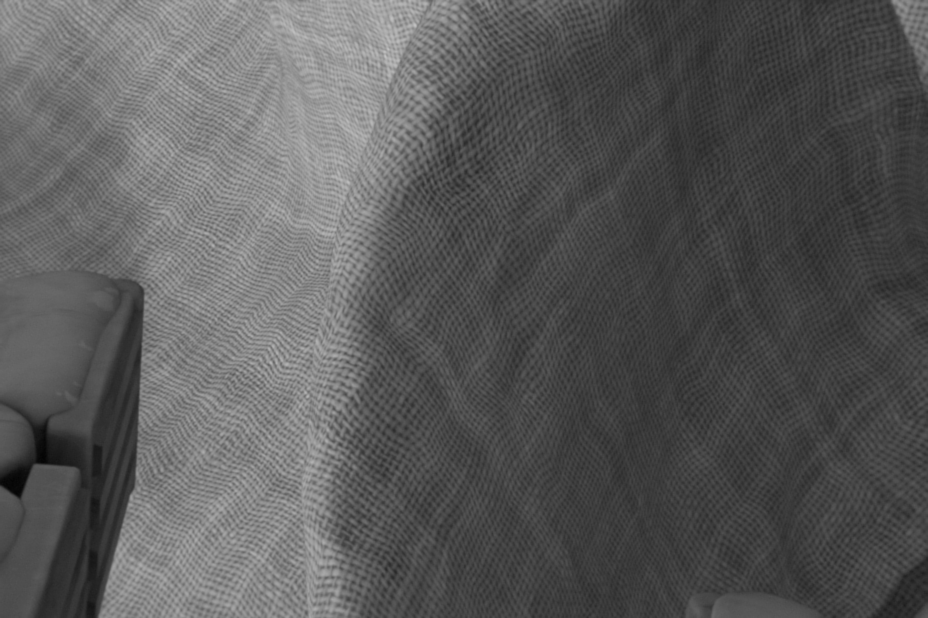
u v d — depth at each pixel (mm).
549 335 311
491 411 296
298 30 403
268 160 442
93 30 475
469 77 294
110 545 200
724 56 335
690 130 334
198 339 427
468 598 282
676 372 342
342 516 268
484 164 297
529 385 305
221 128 452
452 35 294
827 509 360
